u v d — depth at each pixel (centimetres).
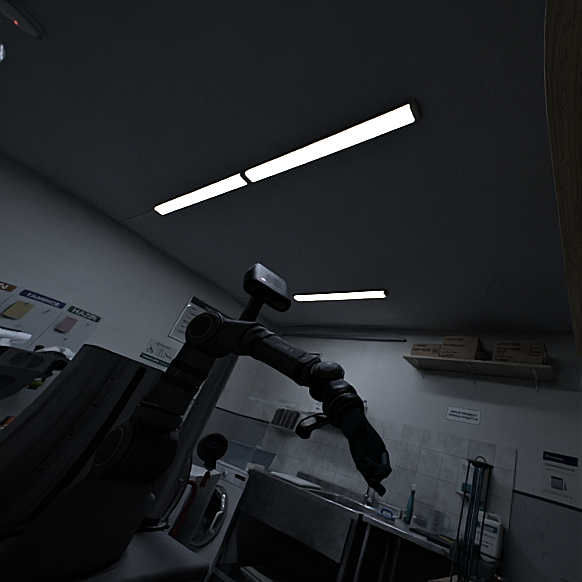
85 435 74.0
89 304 308.7
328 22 128.7
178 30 150.8
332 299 343.6
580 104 82.5
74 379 72.6
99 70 183.0
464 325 312.7
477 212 187.4
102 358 75.4
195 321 73.0
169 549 69.4
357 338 383.2
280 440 371.4
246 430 407.4
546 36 74.3
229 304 418.1
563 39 74.2
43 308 287.3
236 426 419.9
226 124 183.2
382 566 253.1
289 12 130.5
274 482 270.4
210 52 152.7
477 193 176.2
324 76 145.4
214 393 88.9
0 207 278.1
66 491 59.5
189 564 65.2
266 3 131.1
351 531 222.5
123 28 160.5
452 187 177.2
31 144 259.0
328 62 140.0
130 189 268.2
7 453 67.6
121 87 186.0
